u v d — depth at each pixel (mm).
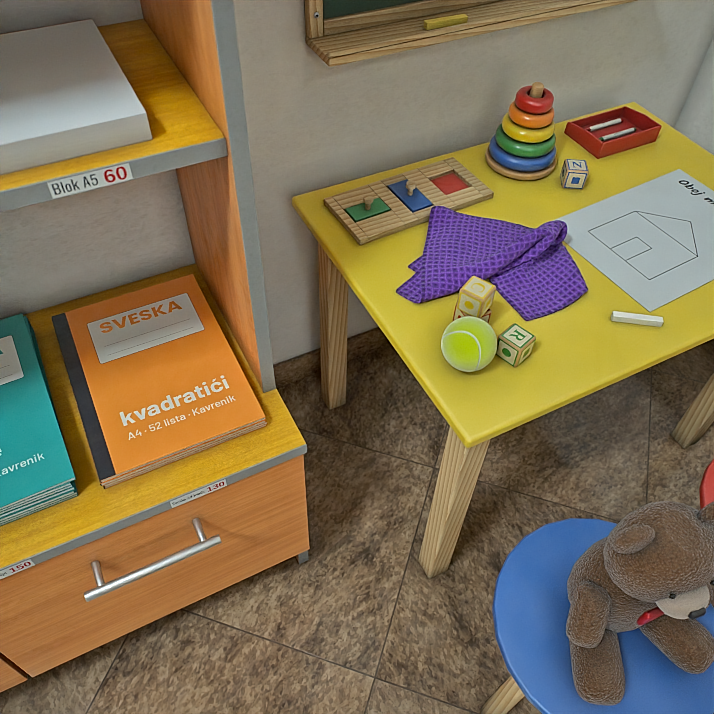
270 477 866
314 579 1141
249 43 865
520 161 1040
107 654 1053
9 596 779
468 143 1175
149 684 1027
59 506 782
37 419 815
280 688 1028
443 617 1105
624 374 813
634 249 958
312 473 1275
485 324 770
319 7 856
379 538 1193
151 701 1011
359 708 1013
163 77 685
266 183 1033
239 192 649
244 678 1036
